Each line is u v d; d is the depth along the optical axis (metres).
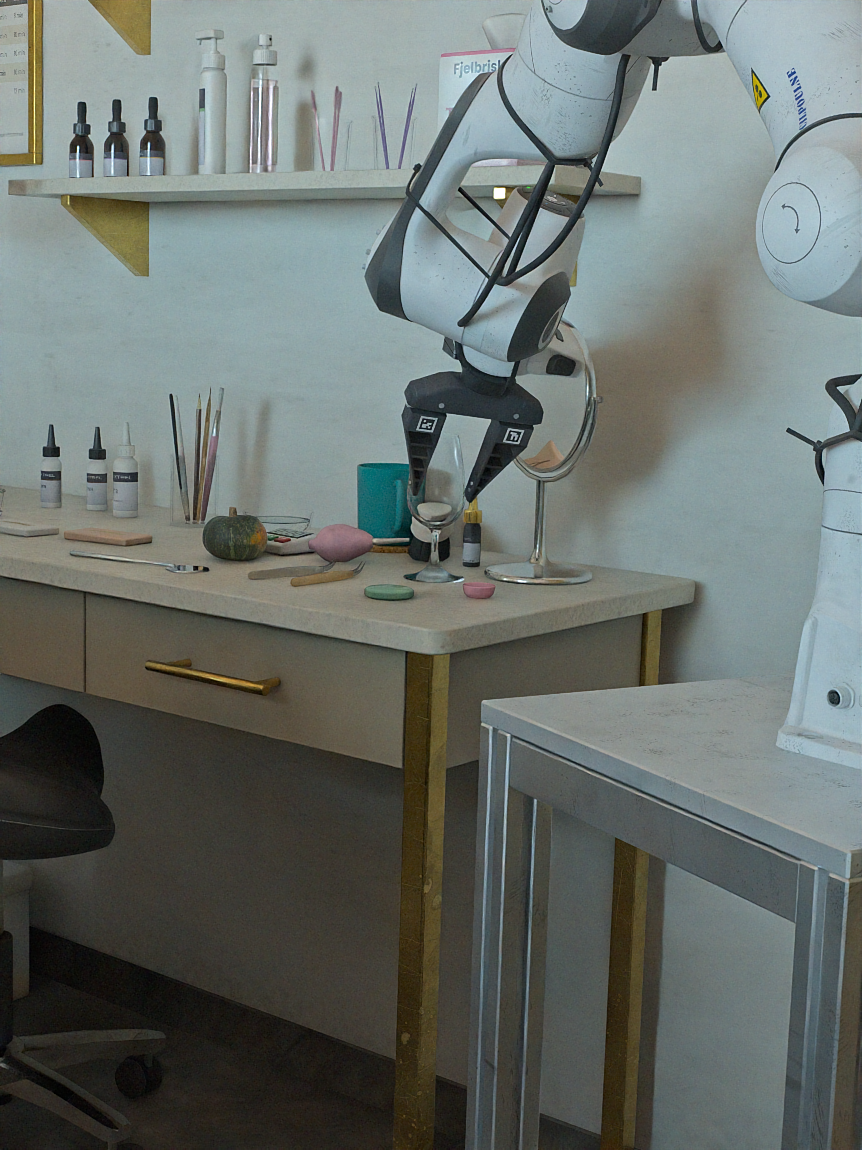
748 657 1.994
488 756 1.285
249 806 2.508
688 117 1.976
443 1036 2.326
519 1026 1.310
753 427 1.963
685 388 2.011
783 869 1.005
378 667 1.736
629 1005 2.054
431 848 1.726
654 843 1.114
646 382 2.042
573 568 1.982
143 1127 2.319
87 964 2.747
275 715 1.829
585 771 1.179
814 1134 0.989
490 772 1.286
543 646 1.844
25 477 2.743
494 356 1.674
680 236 1.996
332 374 2.335
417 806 1.719
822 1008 0.978
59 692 2.742
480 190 2.036
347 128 2.280
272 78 2.351
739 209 1.948
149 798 2.637
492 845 1.296
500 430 1.862
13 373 2.737
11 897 2.688
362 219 2.279
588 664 1.914
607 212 2.052
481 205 2.161
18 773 2.034
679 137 1.985
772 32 1.198
